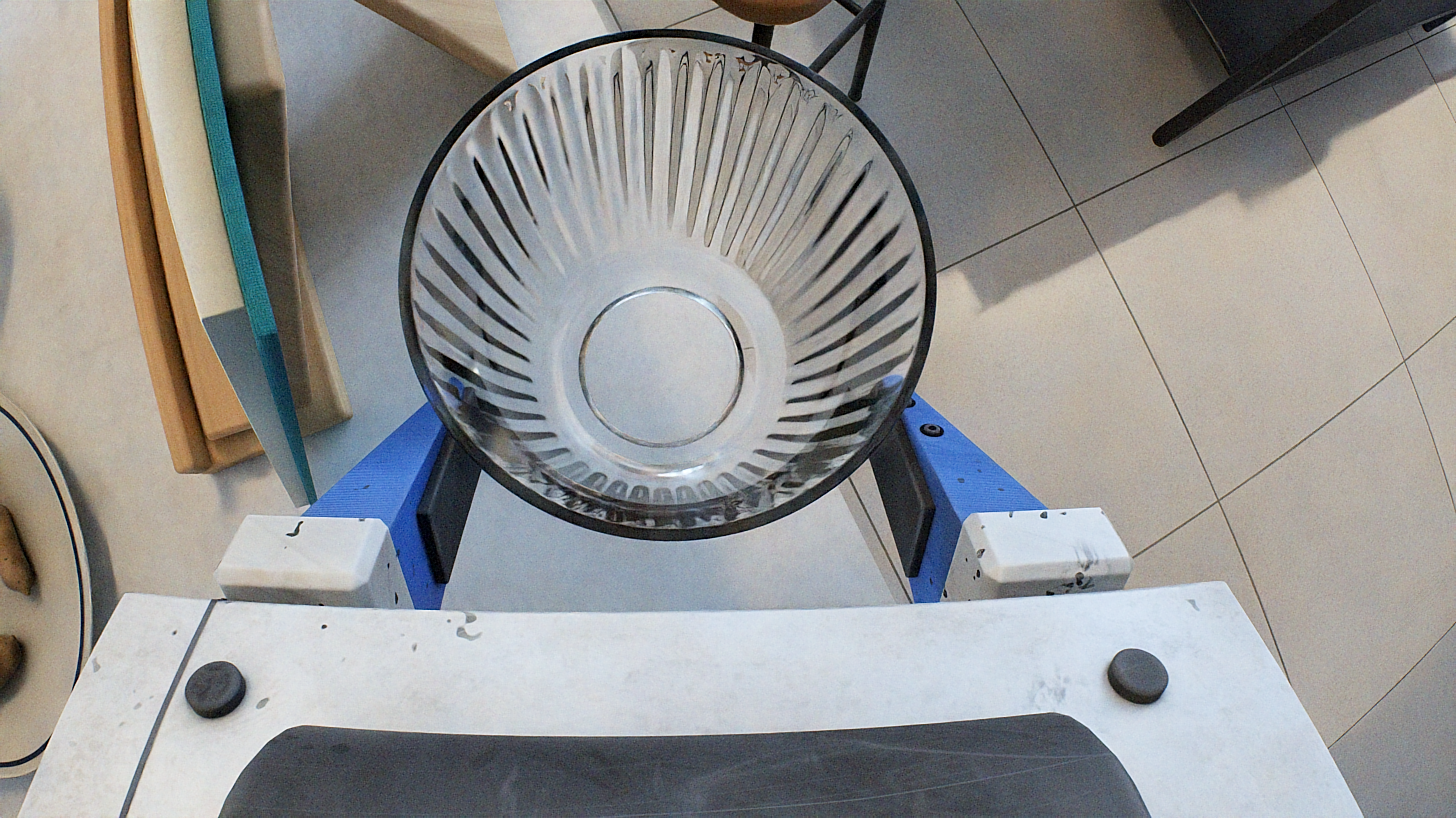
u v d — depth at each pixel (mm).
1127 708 70
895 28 1370
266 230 155
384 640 74
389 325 328
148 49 92
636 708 69
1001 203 1346
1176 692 71
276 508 315
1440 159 1474
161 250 296
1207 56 1430
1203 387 1340
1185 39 1429
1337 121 1447
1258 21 1192
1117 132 1386
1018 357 1314
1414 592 1337
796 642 77
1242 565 1308
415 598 105
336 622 75
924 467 118
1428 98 1494
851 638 77
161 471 311
